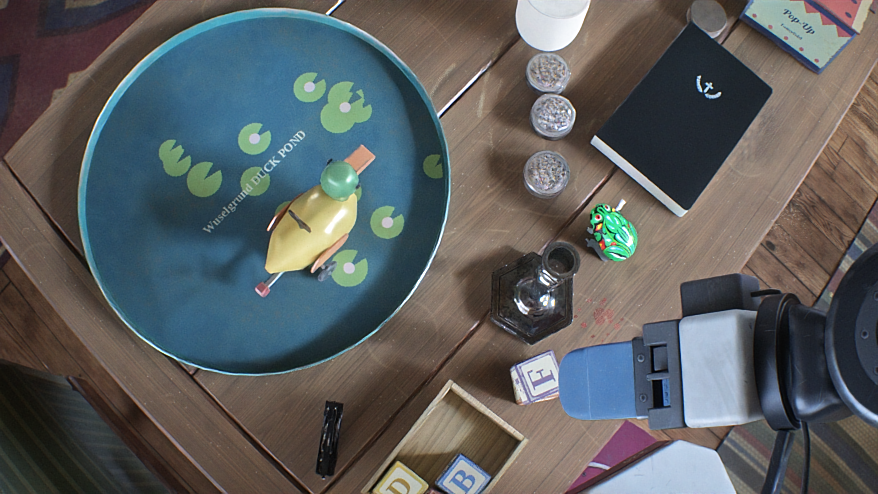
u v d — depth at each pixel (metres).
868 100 1.857
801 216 1.765
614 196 0.951
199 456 0.855
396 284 0.910
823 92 1.003
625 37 1.007
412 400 0.883
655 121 0.949
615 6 1.019
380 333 0.899
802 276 1.728
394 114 0.961
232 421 0.870
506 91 0.980
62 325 1.633
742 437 1.626
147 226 0.915
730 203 0.955
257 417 0.870
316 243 0.841
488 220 0.937
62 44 1.801
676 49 0.976
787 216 1.763
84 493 0.927
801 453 1.619
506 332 0.905
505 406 0.884
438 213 0.932
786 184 0.965
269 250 0.844
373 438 0.871
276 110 0.957
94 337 0.883
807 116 0.992
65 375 1.606
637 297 0.921
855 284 0.326
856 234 1.758
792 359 0.354
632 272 0.928
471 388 0.887
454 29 0.999
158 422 0.862
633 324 0.912
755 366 0.364
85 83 0.964
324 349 0.888
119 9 1.829
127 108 0.952
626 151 0.937
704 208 0.952
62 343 1.623
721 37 1.016
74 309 0.890
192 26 0.965
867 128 1.836
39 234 0.911
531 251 0.930
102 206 0.919
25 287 1.650
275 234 0.843
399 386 0.885
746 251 0.940
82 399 1.305
